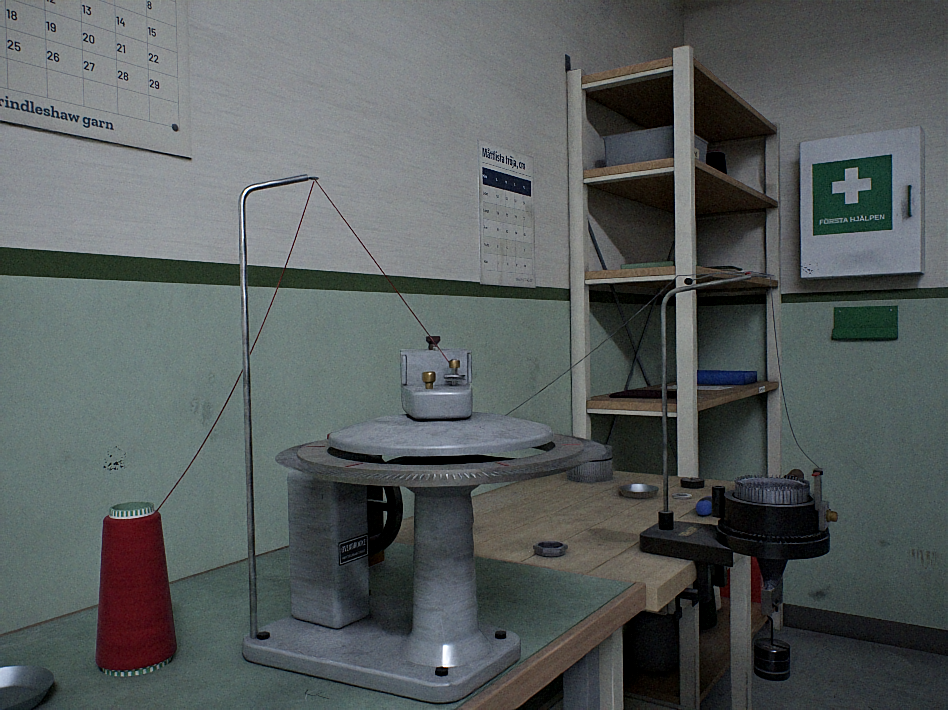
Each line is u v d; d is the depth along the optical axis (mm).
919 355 2625
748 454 2950
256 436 1307
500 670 826
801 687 2397
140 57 1125
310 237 1408
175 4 1172
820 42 2760
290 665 840
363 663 810
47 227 1022
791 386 2856
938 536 2613
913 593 2660
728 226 2961
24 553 998
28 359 1002
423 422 806
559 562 1292
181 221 1188
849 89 2714
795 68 2809
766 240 2825
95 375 1076
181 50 1181
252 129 1299
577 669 1109
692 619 2064
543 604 1038
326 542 900
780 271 2826
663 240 2850
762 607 1255
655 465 2788
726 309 2976
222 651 902
